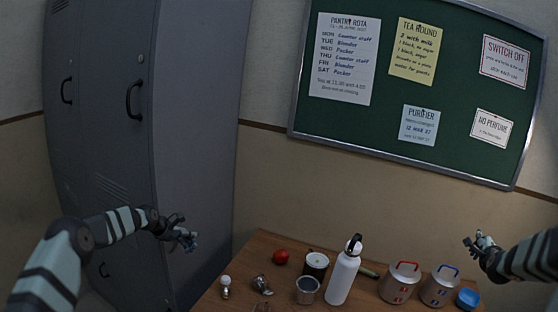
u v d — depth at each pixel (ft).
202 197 2.844
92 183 2.505
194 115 2.356
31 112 2.500
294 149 3.133
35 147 2.694
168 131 2.054
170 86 1.927
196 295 3.103
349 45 2.506
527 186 2.238
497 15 1.798
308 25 2.573
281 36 2.757
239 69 2.927
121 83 1.858
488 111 2.188
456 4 1.948
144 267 2.612
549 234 0.647
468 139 2.359
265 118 3.133
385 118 2.623
